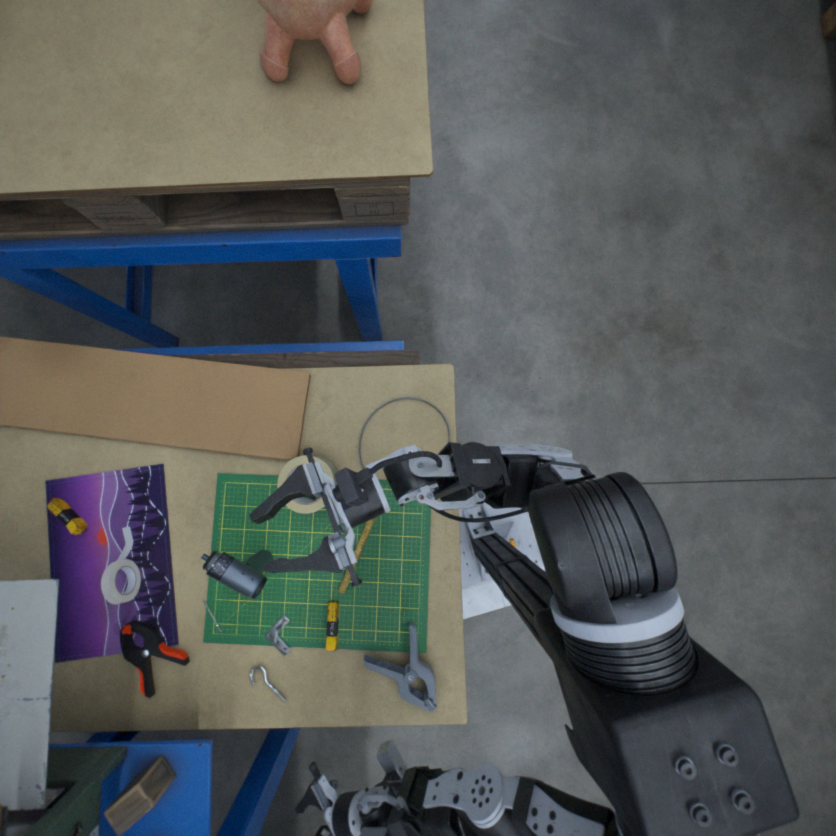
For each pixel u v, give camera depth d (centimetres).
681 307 156.1
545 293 157.0
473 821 44.5
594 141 163.2
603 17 168.7
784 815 25.4
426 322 156.2
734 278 157.1
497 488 48.9
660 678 28.1
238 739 141.7
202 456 84.2
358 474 40.7
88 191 69.3
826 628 144.1
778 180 161.0
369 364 86.6
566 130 163.7
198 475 83.9
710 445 150.8
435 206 160.9
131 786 62.1
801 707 141.6
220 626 80.6
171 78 70.8
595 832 36.6
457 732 141.5
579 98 165.1
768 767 25.6
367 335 146.9
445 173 162.2
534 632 53.7
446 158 162.9
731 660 143.3
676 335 155.0
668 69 166.1
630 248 158.6
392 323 156.2
